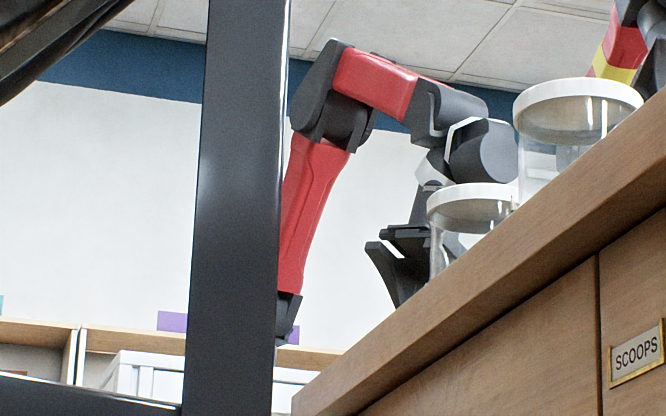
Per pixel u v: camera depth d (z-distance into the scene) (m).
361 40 5.684
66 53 1.087
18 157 5.421
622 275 0.999
